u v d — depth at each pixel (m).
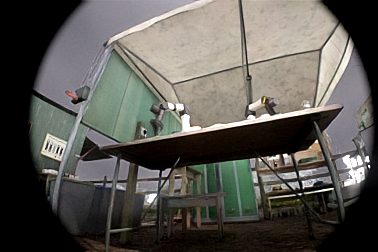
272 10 1.526
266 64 2.727
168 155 1.234
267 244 1.043
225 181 2.840
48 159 2.746
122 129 1.629
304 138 0.971
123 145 1.027
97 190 1.549
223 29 1.782
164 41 1.833
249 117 1.459
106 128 1.422
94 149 4.303
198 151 1.175
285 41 2.111
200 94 3.230
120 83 1.705
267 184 3.238
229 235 1.540
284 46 2.249
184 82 3.102
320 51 2.430
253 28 1.820
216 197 1.447
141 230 1.977
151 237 1.521
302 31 1.889
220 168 2.983
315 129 0.747
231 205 2.615
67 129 3.321
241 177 2.786
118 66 1.706
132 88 1.906
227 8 1.487
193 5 1.342
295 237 1.103
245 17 1.639
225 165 2.980
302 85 2.901
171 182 2.059
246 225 2.174
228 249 1.021
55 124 3.046
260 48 2.263
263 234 1.421
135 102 1.923
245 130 0.879
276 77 2.847
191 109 3.516
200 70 2.715
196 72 2.772
